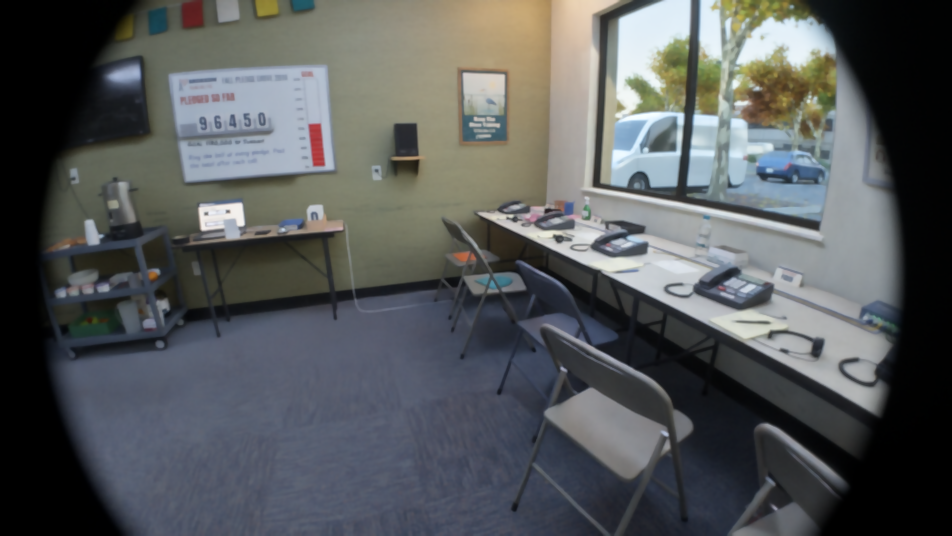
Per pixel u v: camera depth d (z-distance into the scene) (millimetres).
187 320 2973
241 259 2980
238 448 1650
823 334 1046
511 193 3527
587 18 2679
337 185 3044
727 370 1939
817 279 1441
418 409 1937
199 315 2995
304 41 2650
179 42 2378
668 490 1209
